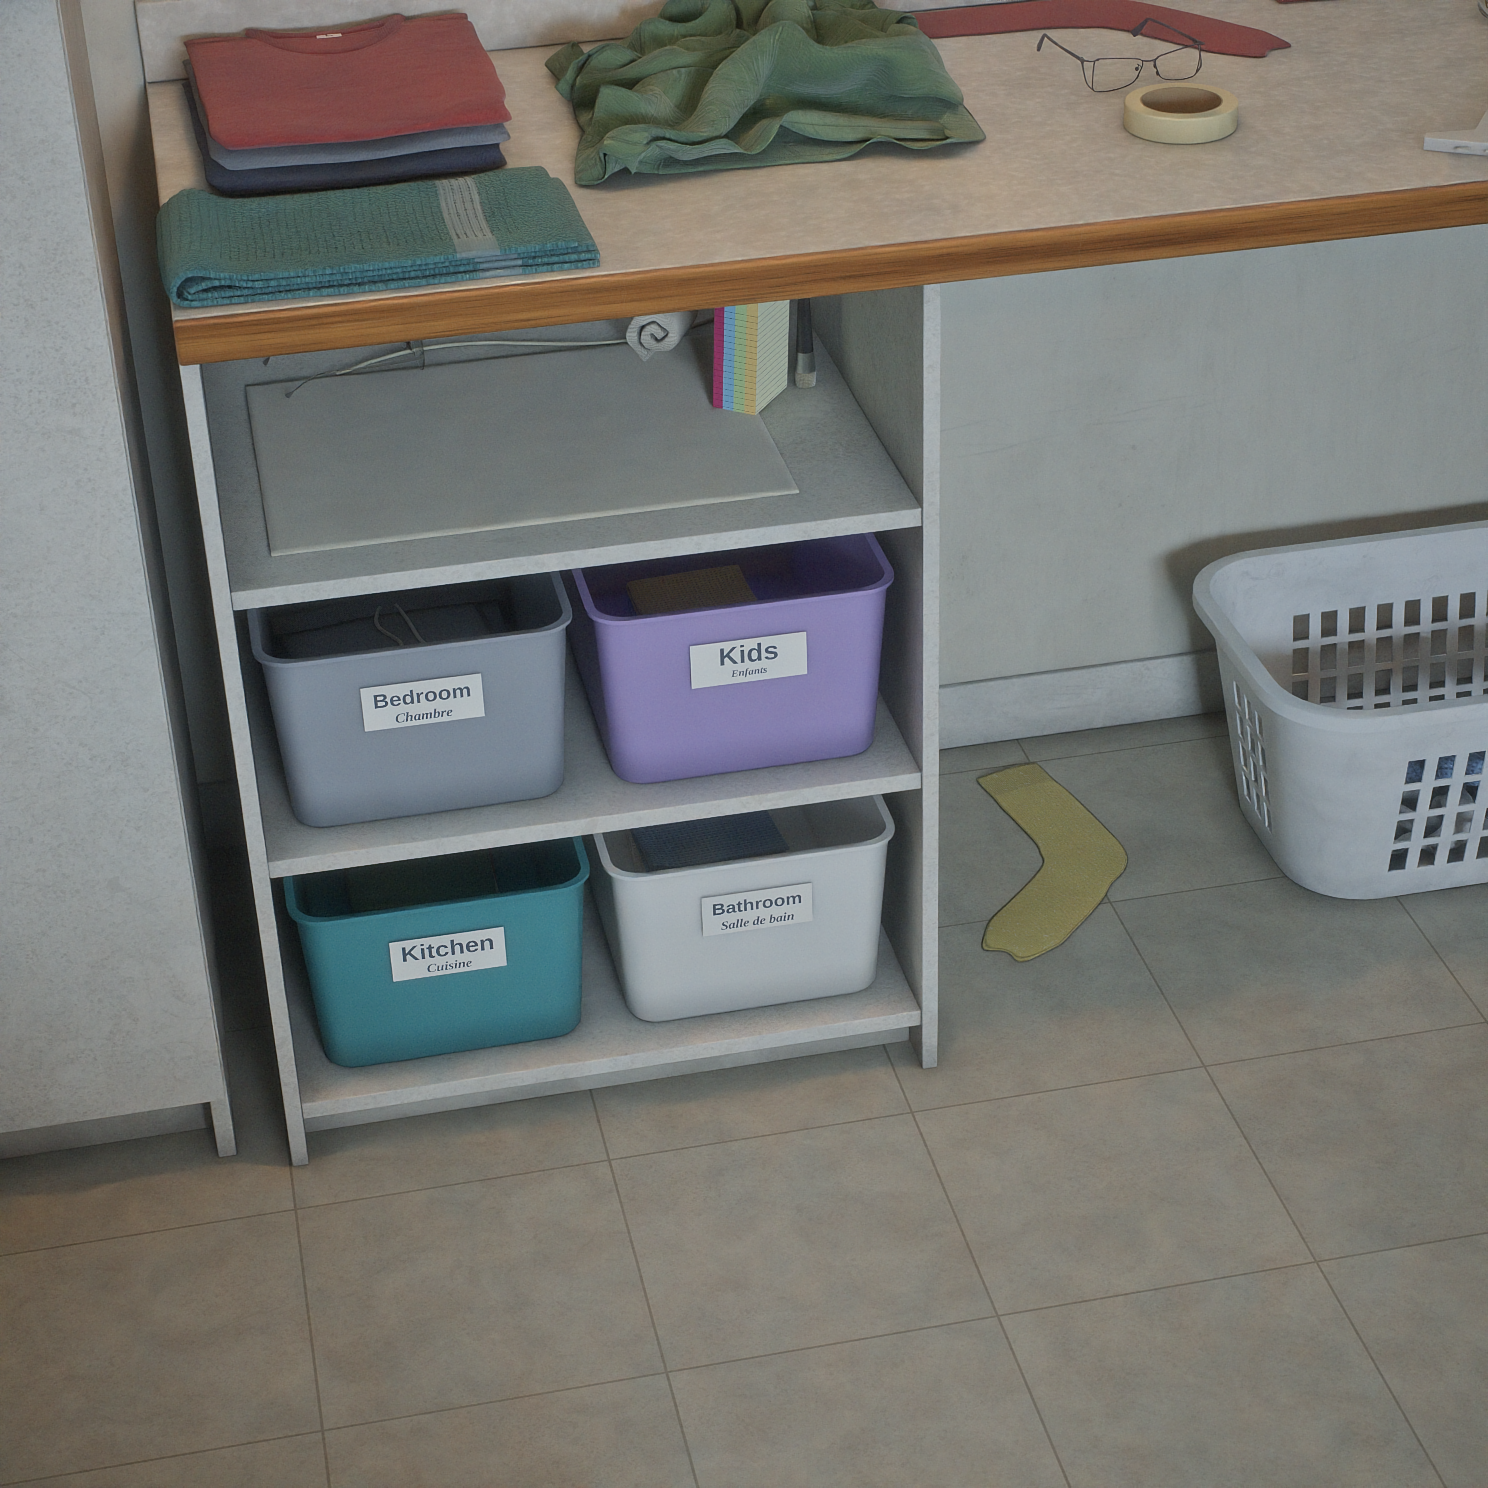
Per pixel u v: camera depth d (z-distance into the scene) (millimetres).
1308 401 3362
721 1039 2890
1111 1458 2483
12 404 2409
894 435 2699
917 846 2837
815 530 2619
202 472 2461
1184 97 2708
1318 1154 2820
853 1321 2637
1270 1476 2459
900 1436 2512
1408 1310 2629
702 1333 2630
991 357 3248
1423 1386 2546
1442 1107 2877
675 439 2767
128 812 2625
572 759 2815
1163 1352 2592
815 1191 2795
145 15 2843
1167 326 3274
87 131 2528
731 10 2832
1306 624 3519
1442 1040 2970
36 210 2331
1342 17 2950
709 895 2835
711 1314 2651
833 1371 2583
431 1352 2618
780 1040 2903
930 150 2648
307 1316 2664
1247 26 2933
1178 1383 2558
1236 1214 2748
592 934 3053
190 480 3121
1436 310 3337
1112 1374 2570
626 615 3056
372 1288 2694
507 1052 2881
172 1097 2792
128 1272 2723
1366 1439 2493
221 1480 2490
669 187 2585
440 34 2814
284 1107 2811
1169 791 3392
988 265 2474
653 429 2787
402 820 2730
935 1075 2944
